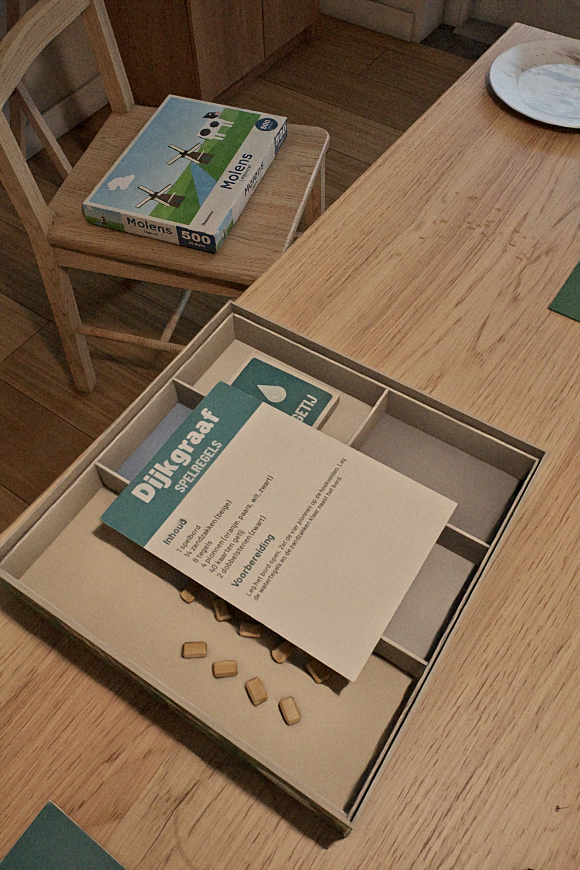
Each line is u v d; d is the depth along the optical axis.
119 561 0.518
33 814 0.449
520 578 0.531
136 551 0.523
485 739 0.469
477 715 0.478
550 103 0.866
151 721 0.479
